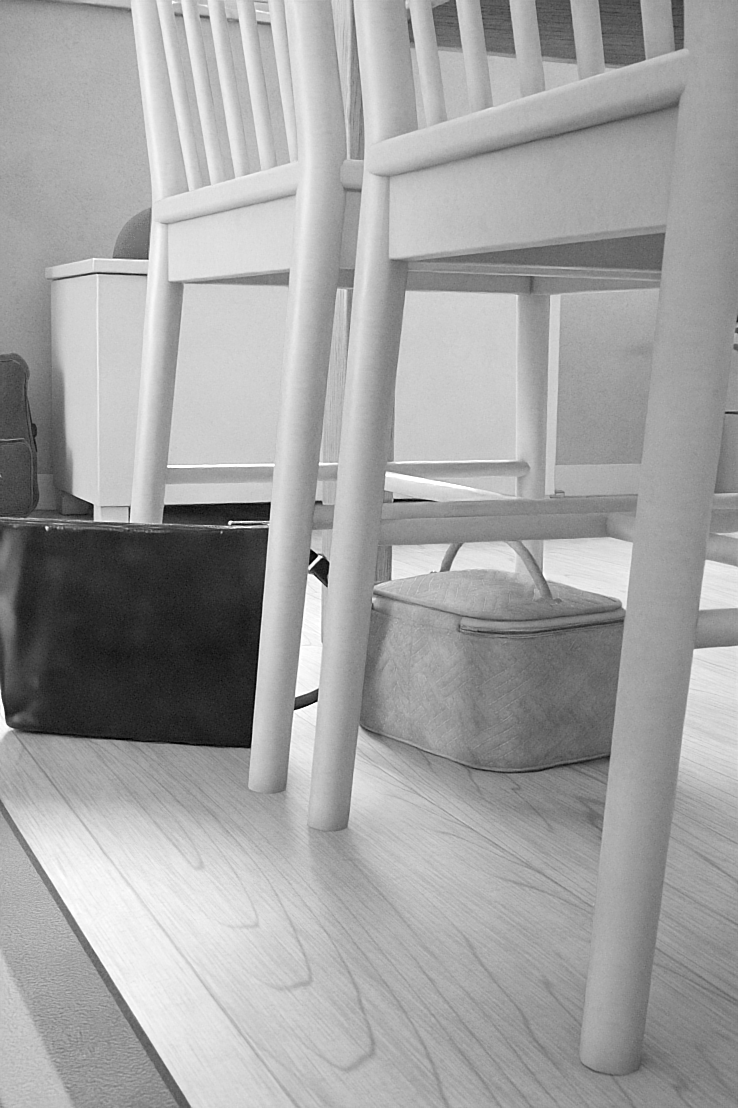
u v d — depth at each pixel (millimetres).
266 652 1102
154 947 825
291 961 809
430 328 2763
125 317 2540
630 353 3437
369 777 1158
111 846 989
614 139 728
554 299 2856
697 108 647
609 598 1261
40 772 1156
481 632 1167
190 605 1232
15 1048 694
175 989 772
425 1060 700
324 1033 725
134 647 1238
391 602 1257
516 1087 676
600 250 1054
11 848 967
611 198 732
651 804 675
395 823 1047
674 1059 705
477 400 2819
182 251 1363
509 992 775
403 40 973
